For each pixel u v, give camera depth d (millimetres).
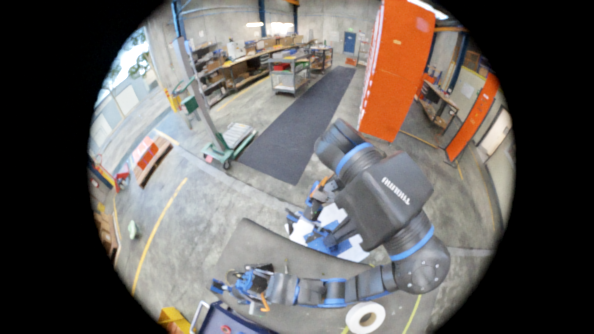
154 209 1246
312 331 267
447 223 1073
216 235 1183
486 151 1807
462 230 922
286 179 1620
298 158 1795
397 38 804
